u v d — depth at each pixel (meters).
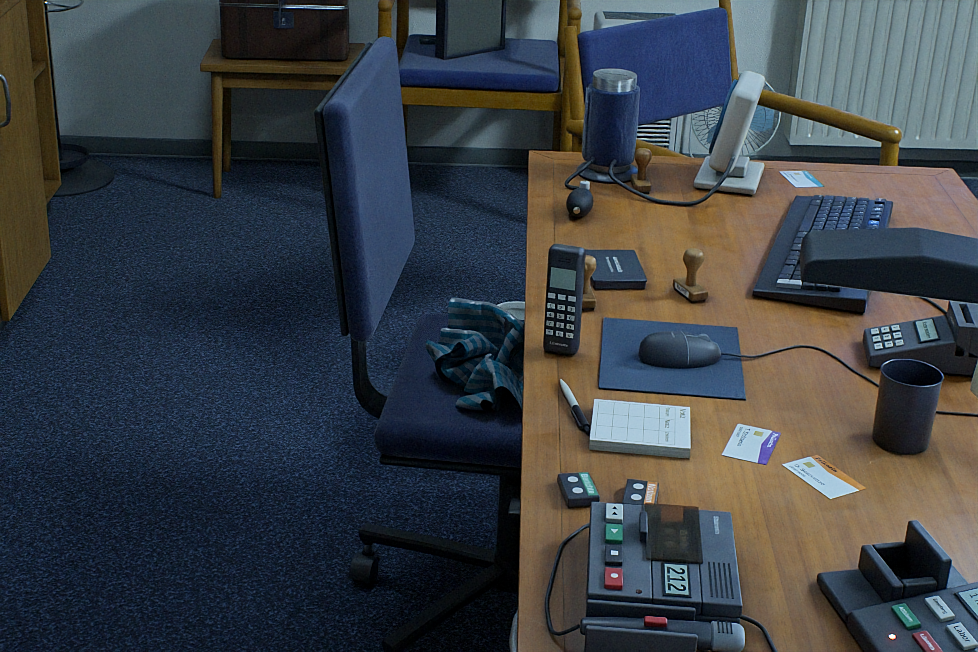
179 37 4.773
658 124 4.735
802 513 1.659
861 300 2.149
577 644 1.428
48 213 4.427
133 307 3.845
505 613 2.702
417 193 4.708
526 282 2.223
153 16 4.743
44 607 2.670
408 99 4.302
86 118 4.881
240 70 4.415
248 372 3.535
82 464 3.123
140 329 3.728
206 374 3.518
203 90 4.849
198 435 3.252
